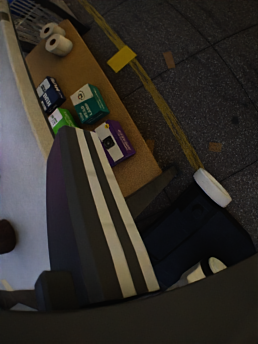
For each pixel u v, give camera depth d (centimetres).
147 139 98.9
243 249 71.9
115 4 93.1
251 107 78.5
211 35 78.8
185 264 82.2
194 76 86.2
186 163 93.7
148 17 88.2
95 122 85.5
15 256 27.2
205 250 78.2
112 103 81.6
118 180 85.1
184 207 75.6
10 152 23.7
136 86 97.1
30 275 26.5
